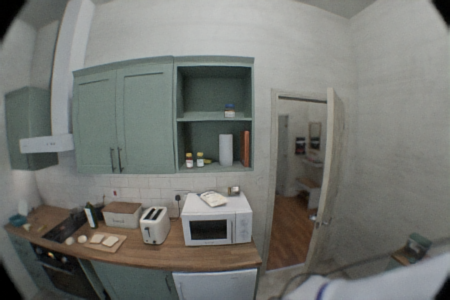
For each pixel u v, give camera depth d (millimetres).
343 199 1592
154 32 1129
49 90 993
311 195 3117
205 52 1212
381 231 1092
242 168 1099
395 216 970
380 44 994
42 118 952
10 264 558
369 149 1330
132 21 1080
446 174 556
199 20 1155
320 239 1236
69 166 1200
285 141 3775
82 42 980
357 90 1411
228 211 1022
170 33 1148
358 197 1458
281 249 2050
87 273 793
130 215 1118
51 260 715
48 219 981
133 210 1157
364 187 1384
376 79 1146
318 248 1290
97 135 925
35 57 948
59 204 1235
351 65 1361
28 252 700
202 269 830
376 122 1223
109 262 765
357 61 1336
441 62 492
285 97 1356
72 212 1124
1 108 679
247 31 1215
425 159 736
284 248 2065
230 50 1230
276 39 1250
